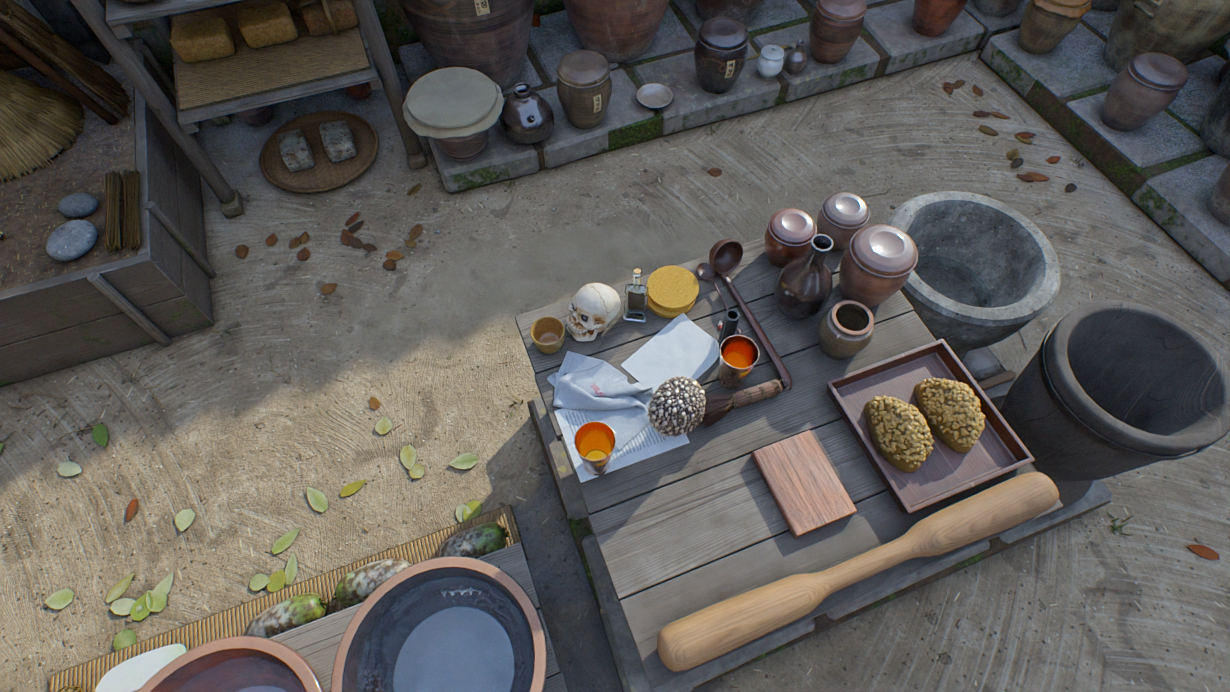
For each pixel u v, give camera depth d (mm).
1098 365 1616
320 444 2058
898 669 1733
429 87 2387
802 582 1200
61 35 2319
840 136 2778
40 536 1911
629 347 1543
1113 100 2546
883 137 2775
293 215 2548
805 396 1476
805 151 2731
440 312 2315
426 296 2351
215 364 2206
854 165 2690
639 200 2590
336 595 1790
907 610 1808
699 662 1149
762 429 1435
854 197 1615
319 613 1731
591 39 2731
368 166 2648
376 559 1868
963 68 3009
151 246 2010
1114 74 2799
